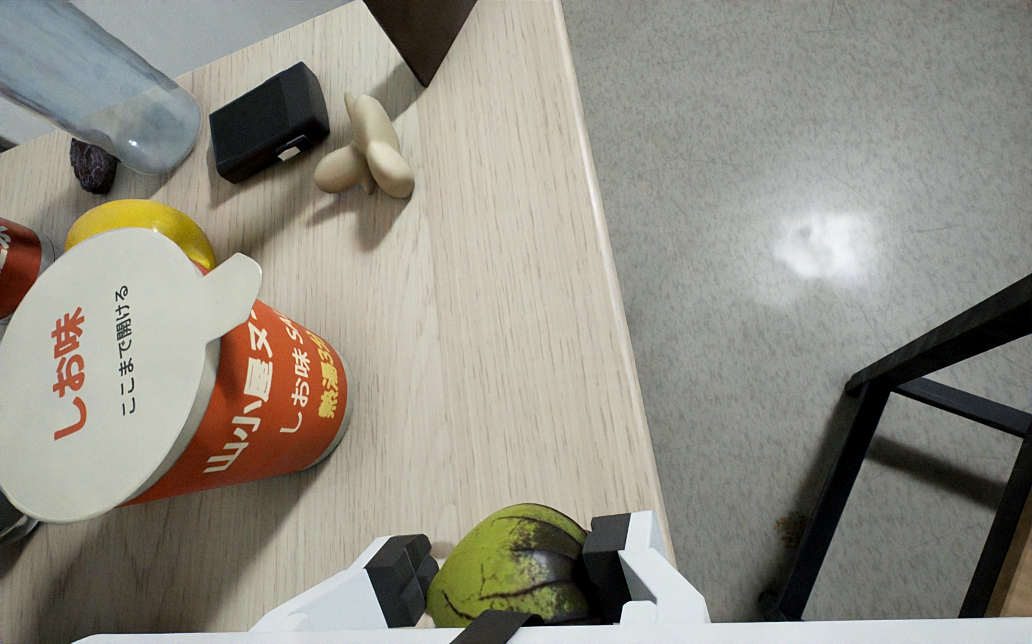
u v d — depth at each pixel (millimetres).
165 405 161
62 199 376
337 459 257
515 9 288
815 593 776
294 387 210
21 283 327
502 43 285
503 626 84
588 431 223
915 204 855
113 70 564
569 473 221
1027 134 829
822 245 885
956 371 786
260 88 314
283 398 203
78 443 168
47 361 182
